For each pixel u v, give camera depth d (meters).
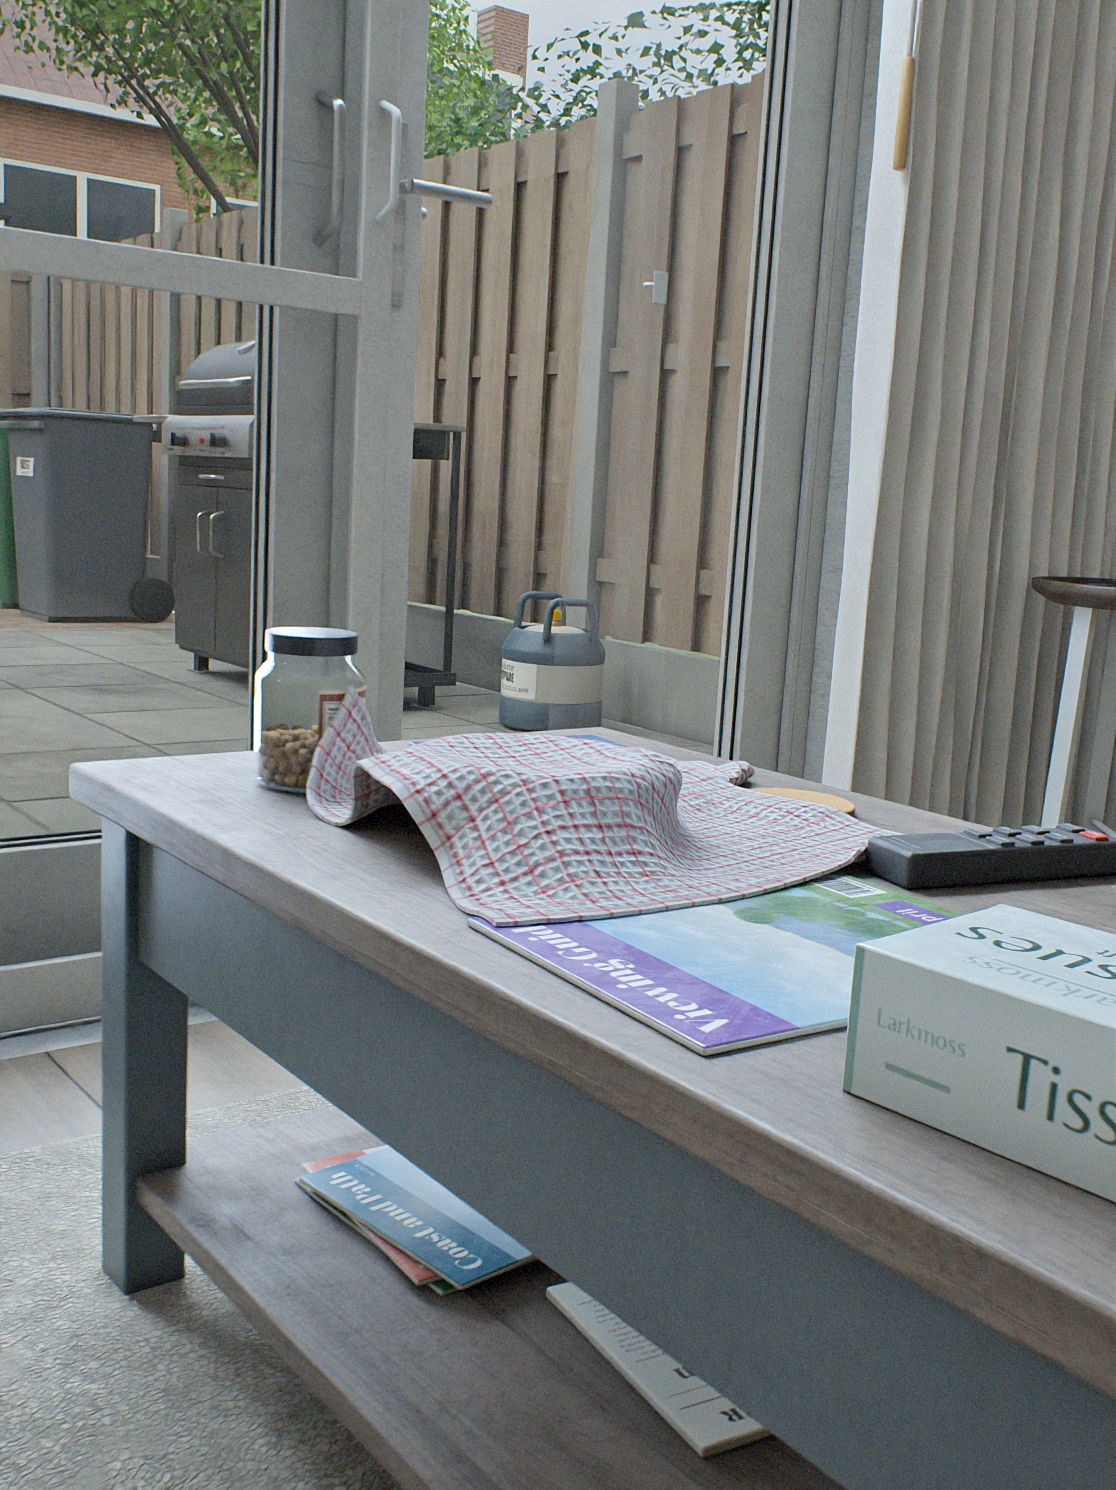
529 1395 0.953
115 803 1.117
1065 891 0.964
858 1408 0.586
